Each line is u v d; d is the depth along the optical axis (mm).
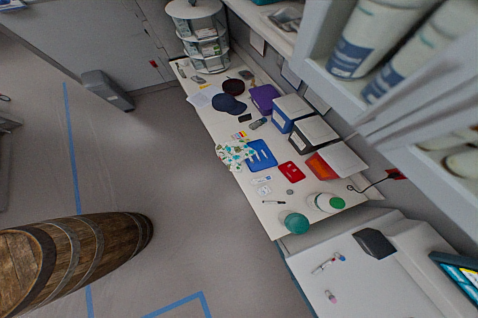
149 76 2239
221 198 1752
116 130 2166
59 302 1385
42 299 779
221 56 1285
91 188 1821
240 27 1198
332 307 583
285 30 494
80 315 1346
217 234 1599
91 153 2017
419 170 277
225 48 1218
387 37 285
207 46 1123
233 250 1537
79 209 1721
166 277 1452
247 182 929
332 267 635
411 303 585
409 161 284
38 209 1728
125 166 1933
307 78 404
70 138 2119
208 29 1026
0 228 1650
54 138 2123
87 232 1002
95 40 1654
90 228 1038
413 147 269
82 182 1853
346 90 327
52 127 2202
